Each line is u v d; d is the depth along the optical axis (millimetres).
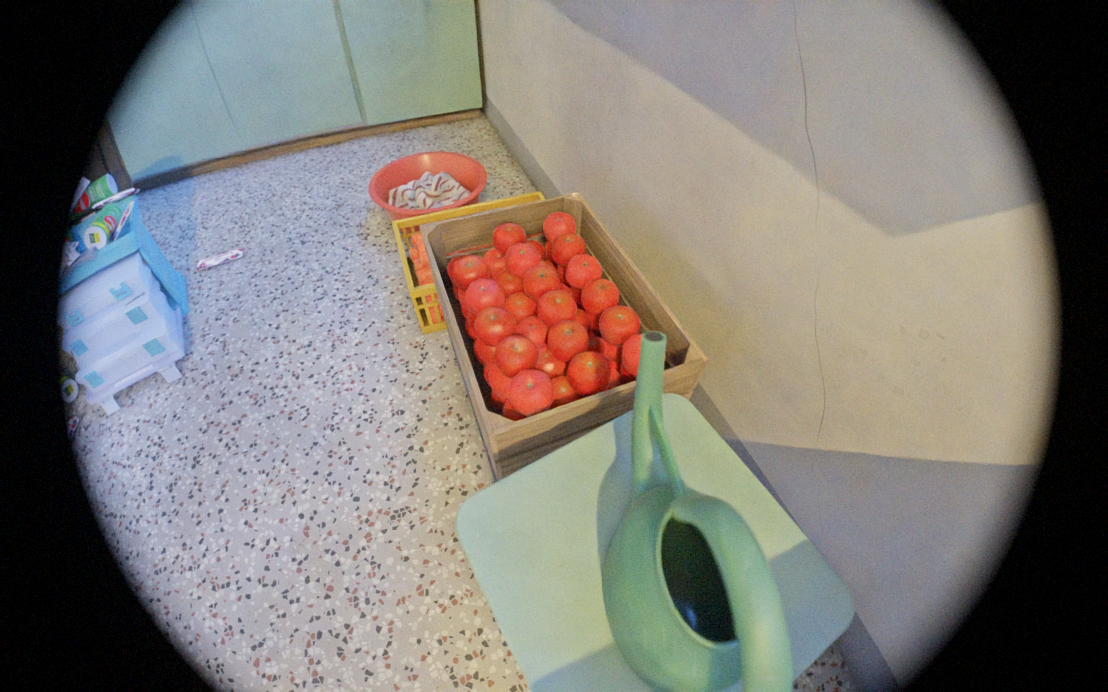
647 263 981
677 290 896
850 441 576
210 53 1344
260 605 704
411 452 920
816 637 352
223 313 1158
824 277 551
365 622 704
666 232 875
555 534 412
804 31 464
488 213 869
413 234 1208
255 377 1025
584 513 426
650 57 753
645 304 767
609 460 463
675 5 649
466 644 692
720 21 578
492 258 871
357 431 946
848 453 584
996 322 361
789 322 632
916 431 474
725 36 579
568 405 586
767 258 639
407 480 879
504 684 655
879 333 495
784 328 645
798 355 632
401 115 1805
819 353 593
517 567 392
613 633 346
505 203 1275
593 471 455
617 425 491
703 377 895
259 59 1438
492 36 1570
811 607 369
